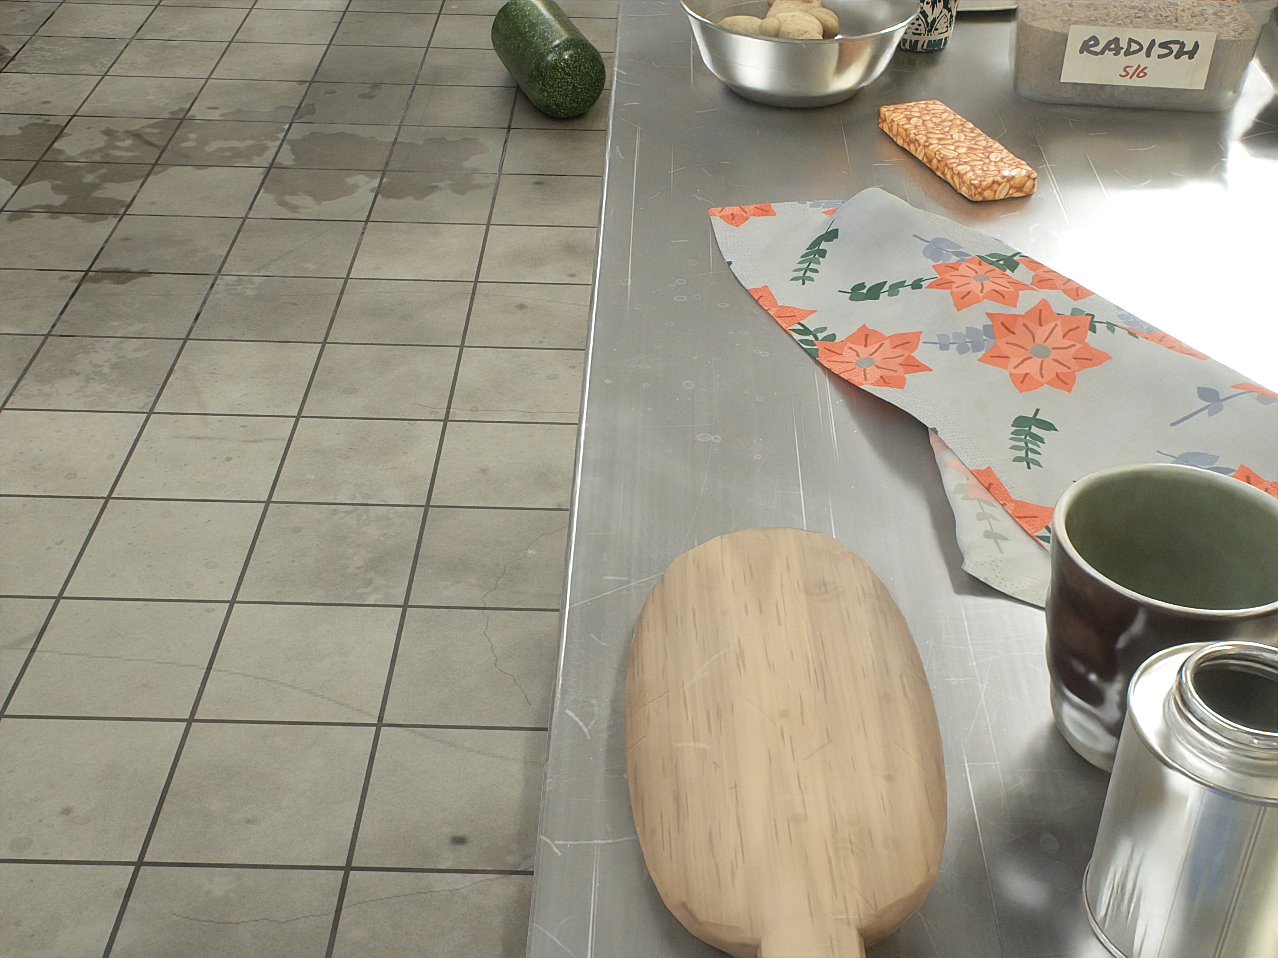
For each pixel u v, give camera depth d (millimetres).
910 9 1080
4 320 2483
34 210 2784
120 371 2371
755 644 596
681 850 531
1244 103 1093
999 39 1185
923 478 734
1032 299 822
